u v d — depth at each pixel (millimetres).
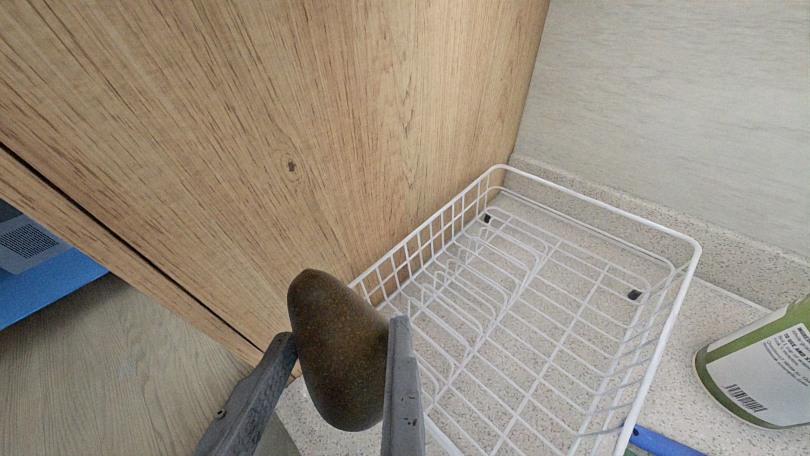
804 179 347
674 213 450
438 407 362
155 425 1210
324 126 251
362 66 249
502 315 441
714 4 320
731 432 341
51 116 140
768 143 350
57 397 1320
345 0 212
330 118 251
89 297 1699
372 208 356
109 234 180
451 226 564
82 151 153
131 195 177
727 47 330
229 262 249
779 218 382
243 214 237
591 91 448
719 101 359
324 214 303
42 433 1223
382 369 156
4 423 1262
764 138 350
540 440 350
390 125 308
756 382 314
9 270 1524
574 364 405
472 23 322
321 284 142
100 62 142
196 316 254
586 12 399
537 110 523
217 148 199
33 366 1432
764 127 345
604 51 409
